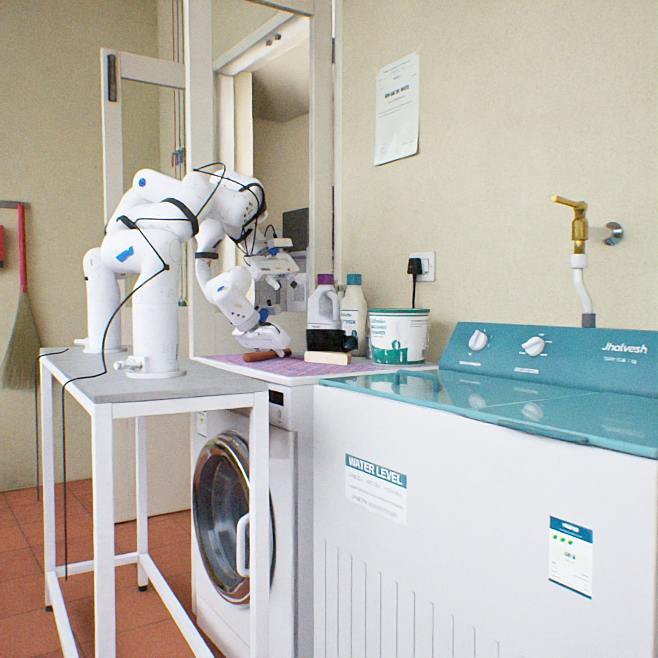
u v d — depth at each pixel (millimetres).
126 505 2989
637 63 1355
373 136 2110
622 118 1386
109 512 1164
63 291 3583
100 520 1157
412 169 1954
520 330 1512
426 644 1171
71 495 3399
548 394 1237
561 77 1509
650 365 1221
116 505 2965
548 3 1534
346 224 2253
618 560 847
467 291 1779
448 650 1123
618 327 1407
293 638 1534
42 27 3465
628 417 998
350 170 2223
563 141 1509
